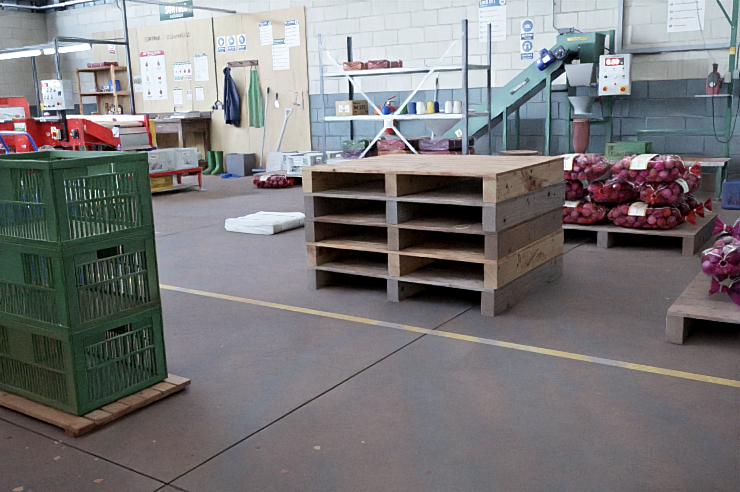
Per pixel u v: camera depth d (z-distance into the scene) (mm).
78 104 13536
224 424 2481
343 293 4126
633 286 4073
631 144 7338
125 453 2296
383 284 4298
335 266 4172
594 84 7680
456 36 9052
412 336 3338
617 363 2921
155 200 8542
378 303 3899
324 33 10154
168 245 5731
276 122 10909
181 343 3346
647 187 4892
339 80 10157
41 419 2502
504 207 3568
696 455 2166
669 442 2251
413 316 3645
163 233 6285
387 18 9552
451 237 4174
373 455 2230
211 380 2883
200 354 3189
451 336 3318
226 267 4886
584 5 8124
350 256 4426
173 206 7975
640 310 3621
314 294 4125
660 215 4872
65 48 9326
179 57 11802
